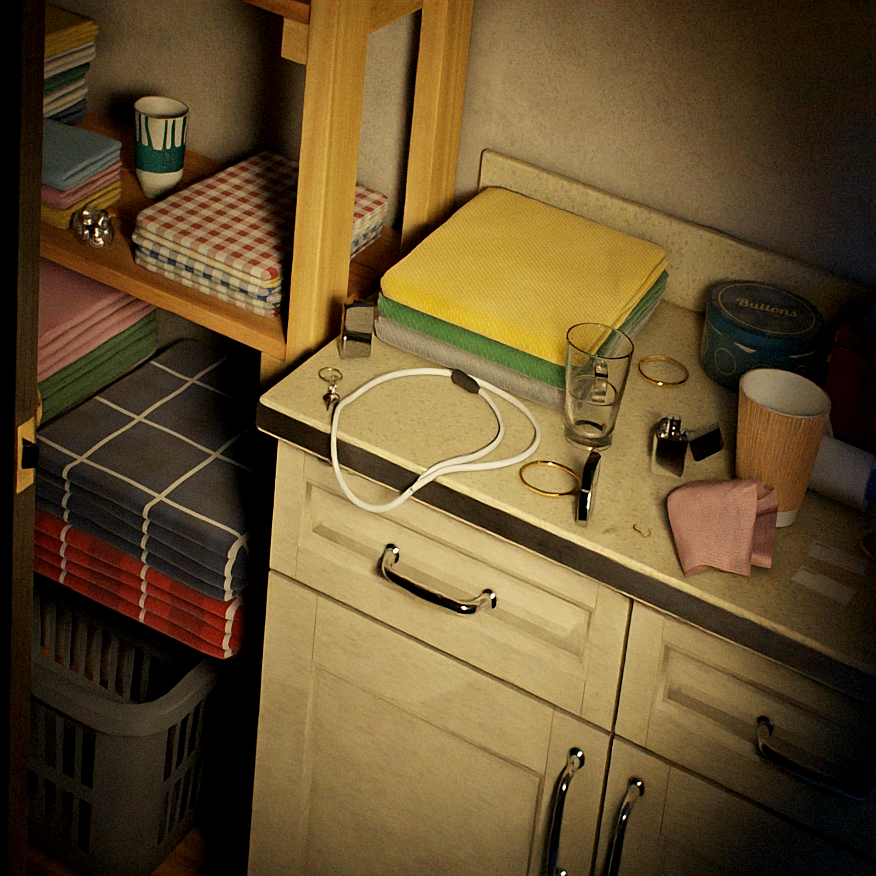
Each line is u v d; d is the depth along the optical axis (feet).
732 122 7.701
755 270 7.754
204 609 7.862
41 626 10.406
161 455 8.209
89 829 9.199
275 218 8.036
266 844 7.475
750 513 6.121
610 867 6.518
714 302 7.423
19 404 5.652
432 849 7.076
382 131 8.512
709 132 7.760
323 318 7.425
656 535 6.350
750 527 6.113
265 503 8.007
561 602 6.533
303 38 7.042
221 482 8.104
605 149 8.006
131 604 8.034
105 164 8.230
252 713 9.825
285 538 7.015
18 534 5.810
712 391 7.335
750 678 6.224
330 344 7.181
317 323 7.385
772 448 6.375
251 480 8.157
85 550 8.041
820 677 5.966
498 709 6.753
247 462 8.274
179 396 8.689
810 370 7.366
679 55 7.734
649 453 6.831
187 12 8.852
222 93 8.878
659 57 7.779
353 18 7.065
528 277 7.378
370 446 6.578
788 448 6.366
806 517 6.609
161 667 9.736
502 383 7.045
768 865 6.382
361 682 7.023
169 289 7.717
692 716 6.398
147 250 7.800
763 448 6.391
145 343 9.122
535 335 6.954
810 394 6.569
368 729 7.075
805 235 7.679
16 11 5.231
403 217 8.224
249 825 9.435
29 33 5.277
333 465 6.579
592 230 7.882
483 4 8.101
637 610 6.363
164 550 7.853
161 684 9.755
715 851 6.470
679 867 6.579
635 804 6.576
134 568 7.946
